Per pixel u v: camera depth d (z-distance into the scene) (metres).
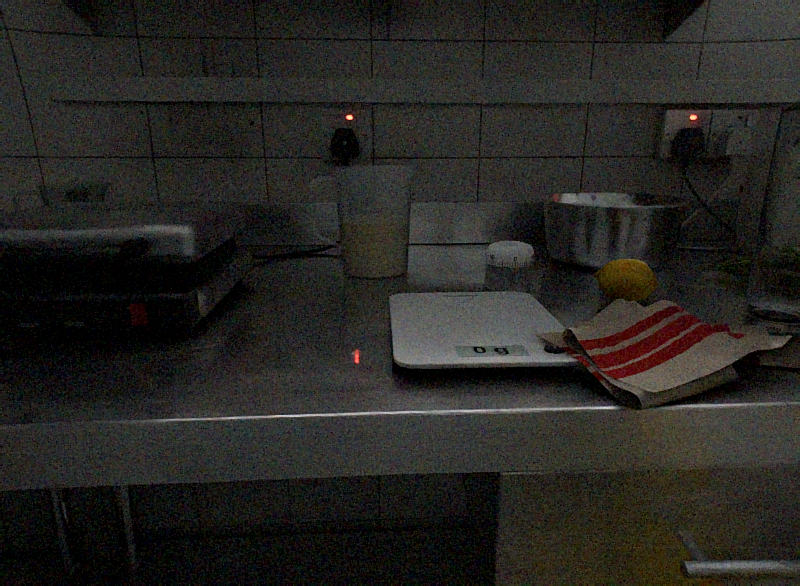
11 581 1.137
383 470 0.420
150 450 0.403
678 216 0.816
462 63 1.001
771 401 0.427
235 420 0.401
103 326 0.538
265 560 1.148
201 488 1.217
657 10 0.995
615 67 1.019
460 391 0.441
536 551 0.456
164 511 1.228
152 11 0.948
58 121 0.989
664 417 0.421
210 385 0.453
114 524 1.230
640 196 0.959
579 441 0.422
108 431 0.397
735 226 1.094
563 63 1.011
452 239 1.067
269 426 0.403
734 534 0.463
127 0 0.942
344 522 1.265
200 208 0.673
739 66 1.031
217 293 0.618
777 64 1.035
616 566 0.466
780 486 0.452
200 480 0.412
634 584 0.472
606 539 0.457
